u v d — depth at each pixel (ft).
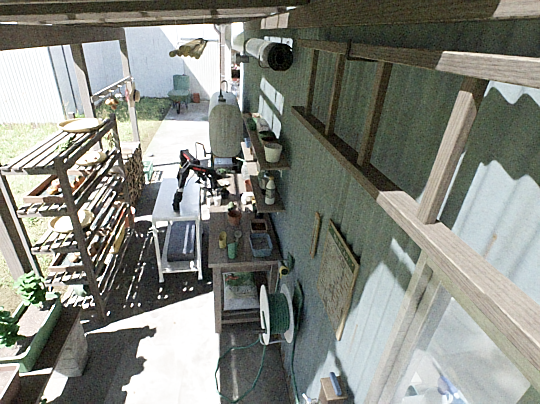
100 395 6.995
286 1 5.049
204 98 37.295
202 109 32.928
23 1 3.062
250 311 8.634
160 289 9.927
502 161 1.734
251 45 8.482
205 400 7.016
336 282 4.066
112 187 10.253
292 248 6.686
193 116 30.056
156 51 34.371
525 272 1.607
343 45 3.029
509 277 1.735
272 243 8.068
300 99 5.799
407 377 2.931
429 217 1.971
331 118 3.608
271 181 6.928
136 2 4.788
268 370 7.720
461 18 1.825
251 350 8.183
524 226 1.649
